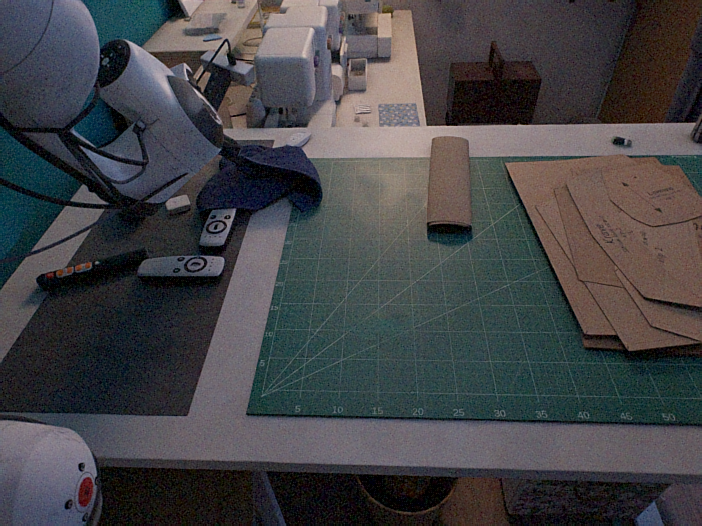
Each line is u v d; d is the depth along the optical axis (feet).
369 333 2.252
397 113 5.154
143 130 1.905
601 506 4.332
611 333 2.148
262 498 2.792
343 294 2.436
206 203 2.897
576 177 2.953
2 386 2.125
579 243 2.567
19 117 1.414
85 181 1.796
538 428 1.896
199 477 2.277
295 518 4.828
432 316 2.312
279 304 2.404
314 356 2.170
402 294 2.421
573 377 2.043
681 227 2.624
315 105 4.681
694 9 6.102
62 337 2.312
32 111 1.392
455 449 1.847
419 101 5.346
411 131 3.621
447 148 3.279
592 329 2.168
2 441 1.102
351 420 1.950
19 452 1.083
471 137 3.525
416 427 1.918
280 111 4.389
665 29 6.724
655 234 2.591
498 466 1.794
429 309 2.344
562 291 2.396
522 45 8.097
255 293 2.478
